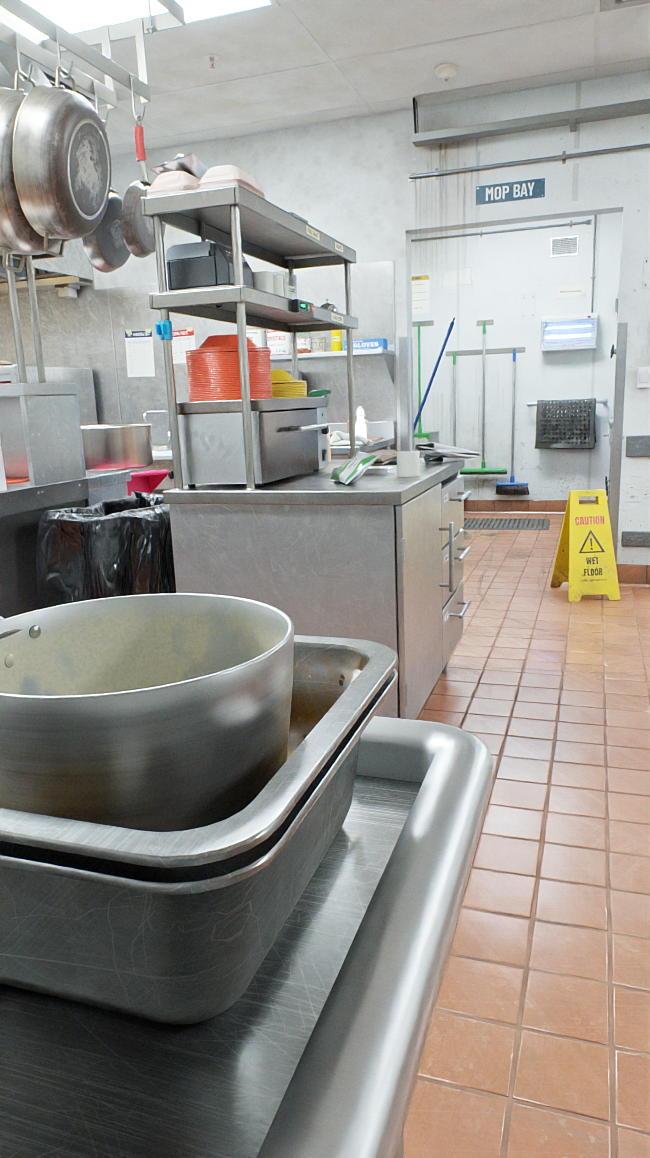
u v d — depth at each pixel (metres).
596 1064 1.375
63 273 5.035
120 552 2.369
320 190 4.730
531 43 3.695
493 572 5.156
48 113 2.127
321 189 4.727
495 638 3.778
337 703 0.413
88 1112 0.306
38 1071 0.326
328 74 3.957
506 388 7.387
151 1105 0.308
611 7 3.367
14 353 5.674
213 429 2.358
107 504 2.769
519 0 3.285
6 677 0.454
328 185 4.709
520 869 1.943
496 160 4.387
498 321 7.275
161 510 2.518
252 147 4.802
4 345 5.686
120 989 0.334
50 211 2.228
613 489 4.578
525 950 1.664
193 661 0.504
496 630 3.900
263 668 0.372
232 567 2.377
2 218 2.240
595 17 3.459
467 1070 1.374
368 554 2.228
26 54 2.321
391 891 0.380
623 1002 1.511
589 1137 1.242
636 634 3.750
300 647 0.519
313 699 0.518
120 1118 0.303
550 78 4.120
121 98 4.157
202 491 2.337
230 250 2.296
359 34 3.534
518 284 7.149
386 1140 0.263
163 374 5.333
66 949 0.336
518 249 7.083
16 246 2.344
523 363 7.288
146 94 2.688
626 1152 1.215
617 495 4.579
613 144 4.189
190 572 2.428
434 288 7.391
